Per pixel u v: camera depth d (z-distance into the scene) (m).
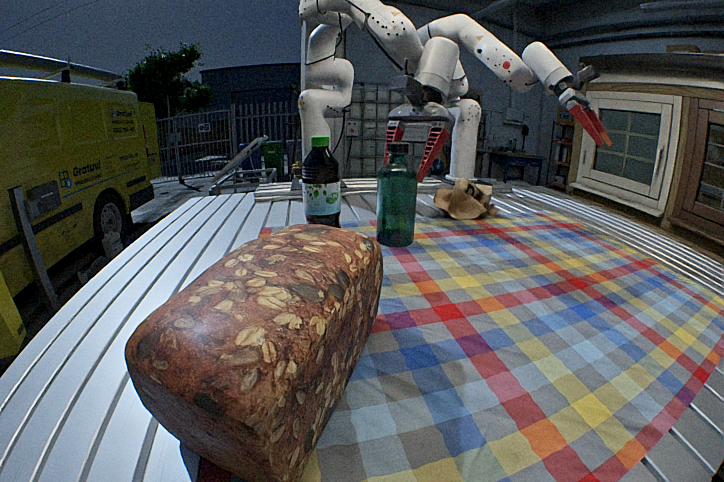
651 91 0.874
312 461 0.172
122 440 0.150
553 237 0.609
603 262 0.482
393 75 3.666
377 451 0.182
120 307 0.319
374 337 0.308
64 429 0.133
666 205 0.928
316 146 0.434
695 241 0.787
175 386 0.106
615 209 1.232
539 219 0.742
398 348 0.292
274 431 0.113
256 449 0.106
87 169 2.037
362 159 2.830
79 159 1.890
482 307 0.360
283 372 0.128
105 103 2.258
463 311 0.353
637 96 0.955
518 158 4.122
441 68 0.480
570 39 3.344
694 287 0.363
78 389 0.180
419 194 0.968
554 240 0.591
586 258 0.500
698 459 0.106
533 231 0.644
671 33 1.715
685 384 0.182
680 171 0.826
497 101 4.176
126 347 0.126
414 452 0.181
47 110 1.358
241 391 0.109
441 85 0.486
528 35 3.785
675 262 0.475
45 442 0.112
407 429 0.201
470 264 0.478
